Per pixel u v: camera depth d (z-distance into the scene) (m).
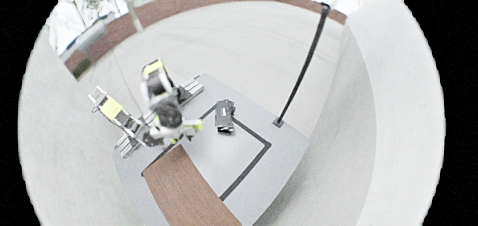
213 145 0.699
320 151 0.889
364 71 0.620
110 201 0.785
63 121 0.585
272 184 0.577
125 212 0.872
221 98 0.872
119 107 0.373
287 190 0.987
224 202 0.545
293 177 1.105
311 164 0.901
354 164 0.370
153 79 0.273
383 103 0.297
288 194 0.894
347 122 0.661
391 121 0.216
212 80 0.978
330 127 0.976
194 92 0.871
